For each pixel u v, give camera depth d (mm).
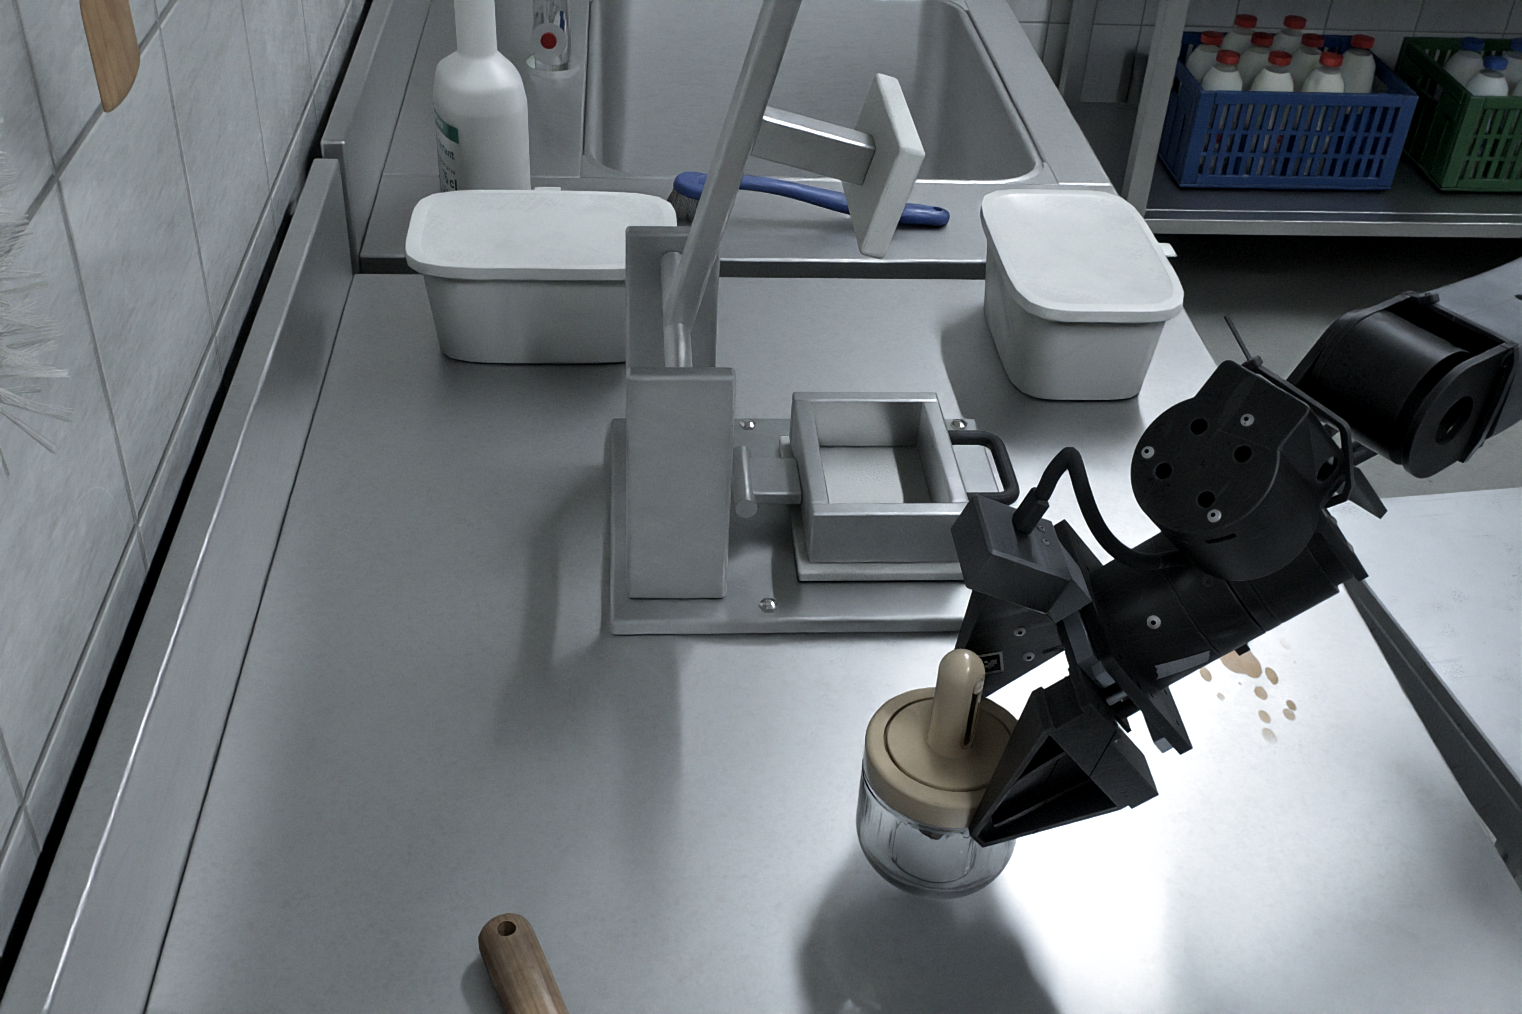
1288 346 3070
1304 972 765
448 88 1278
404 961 746
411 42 1639
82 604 756
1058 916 786
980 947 768
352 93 1323
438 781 839
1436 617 1120
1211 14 3330
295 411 1055
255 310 1113
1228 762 878
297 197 1258
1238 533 616
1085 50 3264
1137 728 897
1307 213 2977
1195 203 2988
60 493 727
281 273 1070
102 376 786
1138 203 2903
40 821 701
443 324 1160
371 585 966
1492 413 689
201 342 971
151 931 731
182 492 928
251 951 746
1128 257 1179
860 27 1906
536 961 724
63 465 731
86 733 761
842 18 1898
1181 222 2932
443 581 972
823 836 821
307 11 1300
